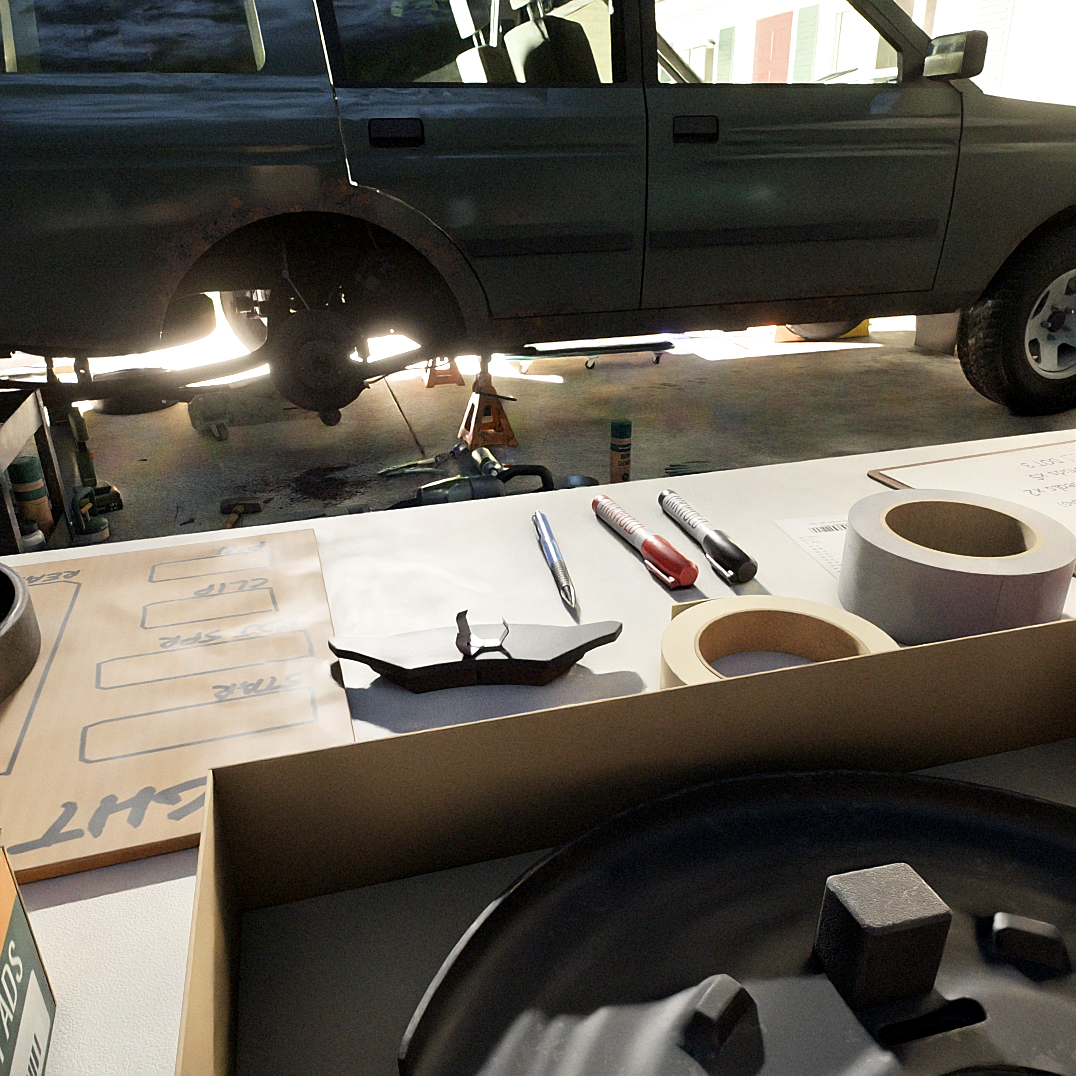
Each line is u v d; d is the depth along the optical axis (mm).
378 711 417
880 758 362
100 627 482
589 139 2523
